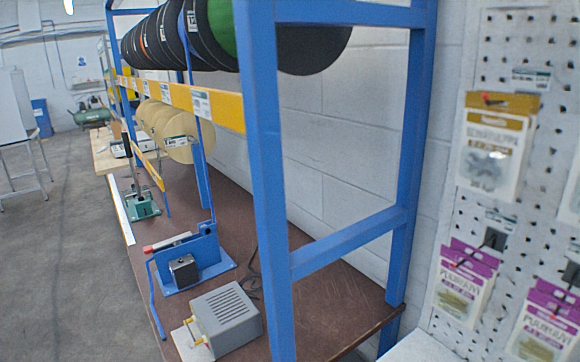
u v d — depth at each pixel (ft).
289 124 3.724
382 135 2.579
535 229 1.605
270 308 1.873
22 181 14.672
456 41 1.858
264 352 2.418
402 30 2.155
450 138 2.082
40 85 24.191
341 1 1.435
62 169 16.123
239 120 1.518
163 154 7.664
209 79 5.540
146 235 4.143
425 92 2.050
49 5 22.638
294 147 3.767
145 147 7.842
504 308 1.998
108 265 8.134
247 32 1.229
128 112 6.385
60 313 6.422
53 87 24.864
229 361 2.345
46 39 23.380
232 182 5.764
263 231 1.637
